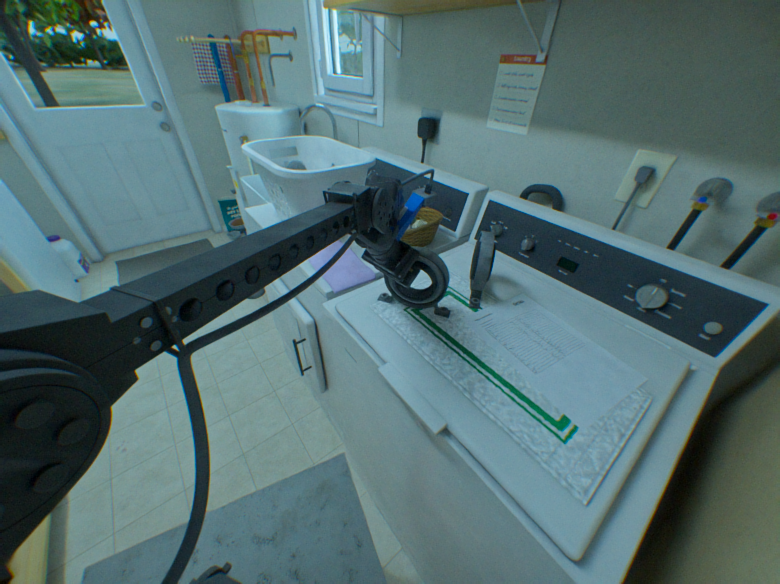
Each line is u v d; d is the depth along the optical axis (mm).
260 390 1572
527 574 448
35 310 130
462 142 1085
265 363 1711
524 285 788
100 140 2200
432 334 629
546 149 872
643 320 696
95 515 1130
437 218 989
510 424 477
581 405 508
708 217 662
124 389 157
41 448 110
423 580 994
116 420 1421
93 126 2145
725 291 593
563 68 770
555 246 815
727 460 532
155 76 2185
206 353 1754
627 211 774
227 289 234
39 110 1966
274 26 1831
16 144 1911
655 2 611
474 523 528
